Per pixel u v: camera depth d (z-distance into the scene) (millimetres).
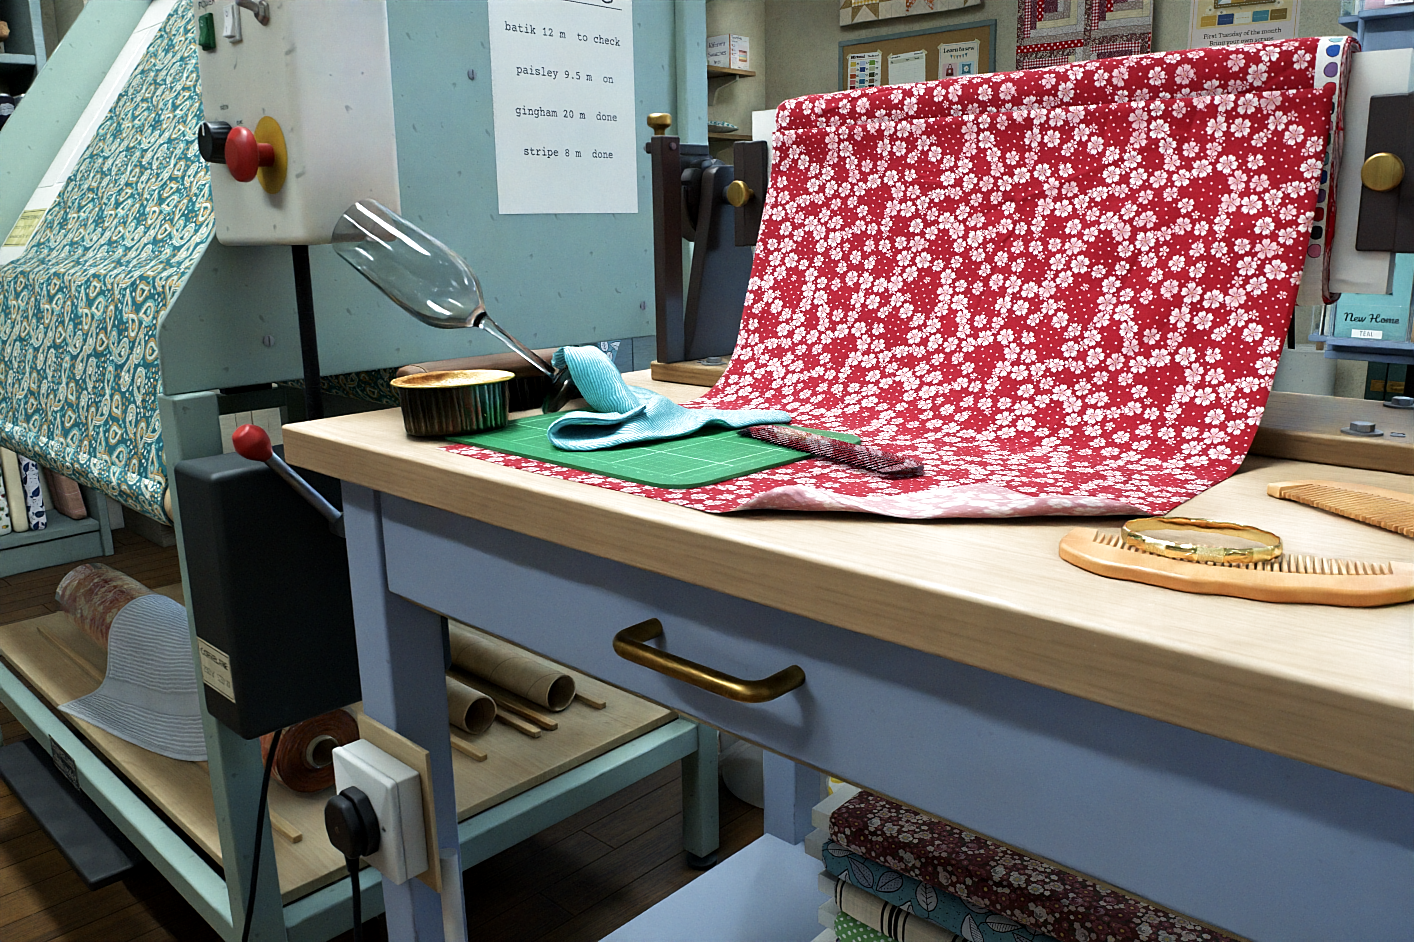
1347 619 372
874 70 5018
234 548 898
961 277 771
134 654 1560
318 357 1040
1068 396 683
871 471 606
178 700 1448
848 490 564
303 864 1171
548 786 1362
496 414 729
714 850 1633
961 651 413
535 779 1362
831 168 860
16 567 3005
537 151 1195
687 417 738
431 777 795
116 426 1230
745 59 5080
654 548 525
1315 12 3750
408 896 862
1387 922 357
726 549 491
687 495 559
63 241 1596
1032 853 452
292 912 1110
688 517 519
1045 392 692
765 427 705
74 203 1652
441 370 780
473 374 774
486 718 1496
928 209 797
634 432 683
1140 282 681
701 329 972
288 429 780
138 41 1873
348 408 2227
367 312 1072
